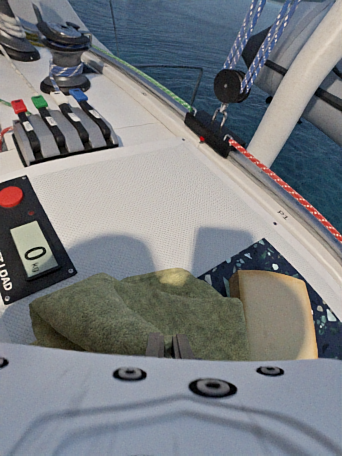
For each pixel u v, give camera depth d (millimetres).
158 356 89
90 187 377
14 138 461
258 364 52
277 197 489
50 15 2157
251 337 259
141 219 360
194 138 578
